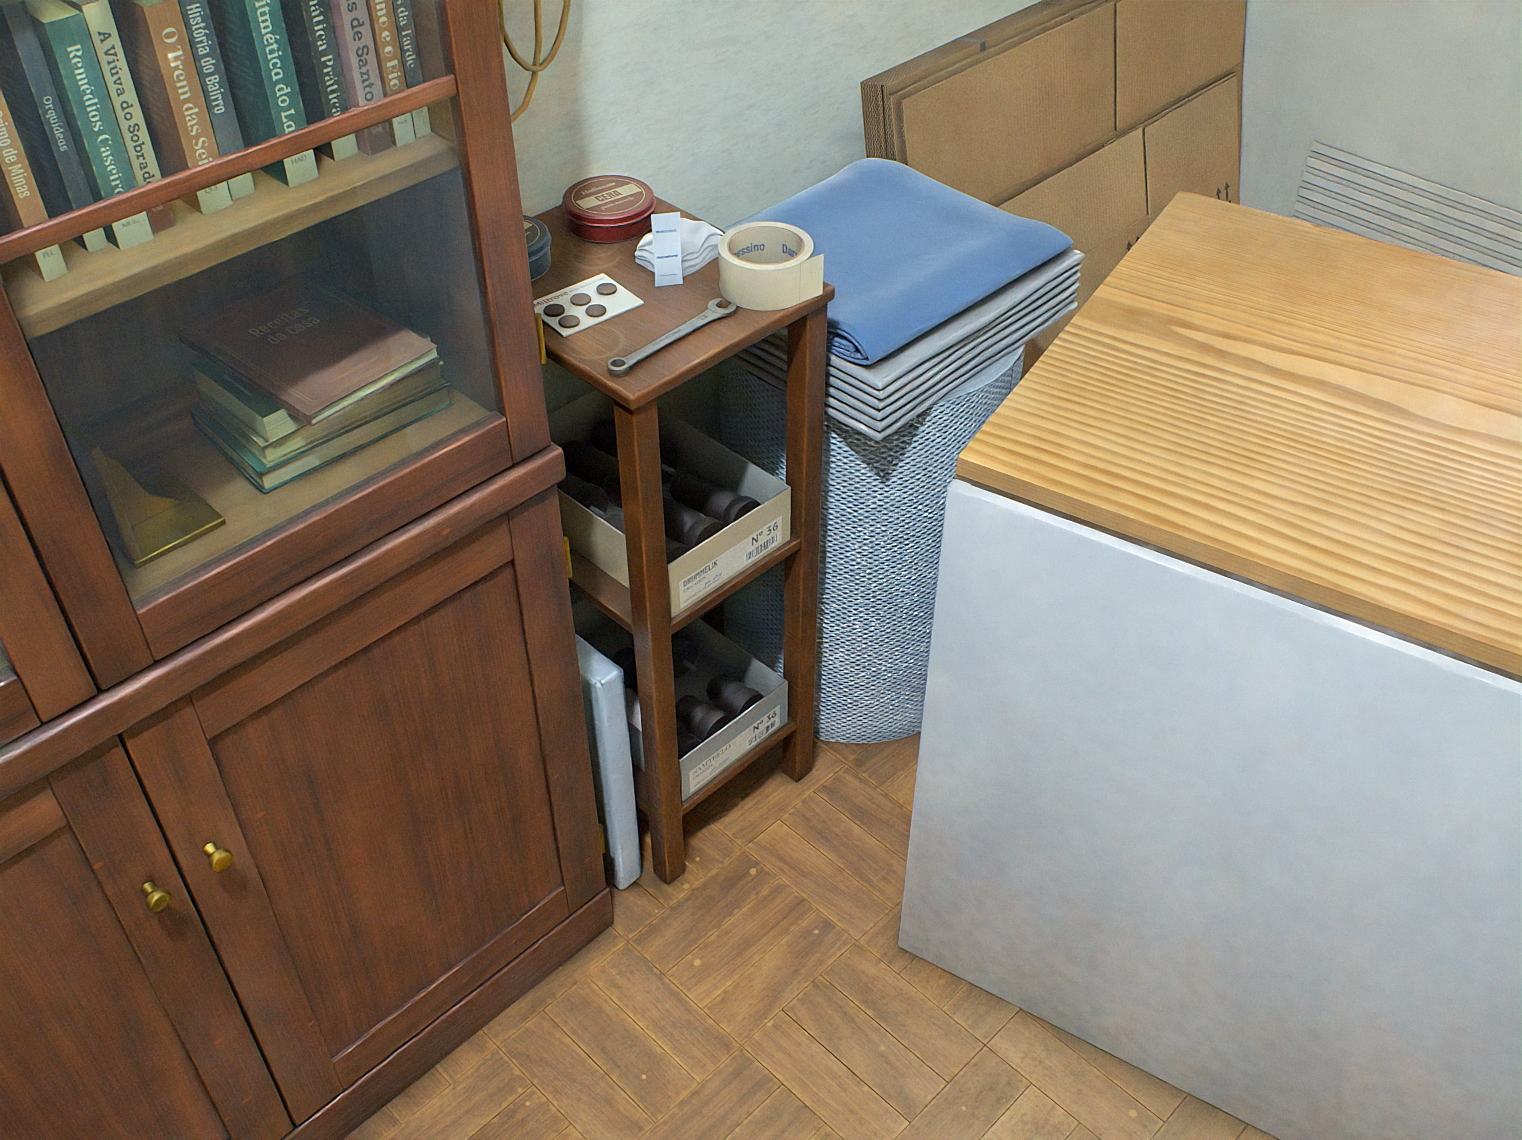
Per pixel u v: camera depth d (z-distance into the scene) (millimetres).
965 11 2076
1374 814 1315
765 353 1740
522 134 1610
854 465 1784
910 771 2089
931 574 1927
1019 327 1794
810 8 1843
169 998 1357
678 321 1498
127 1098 1392
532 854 1693
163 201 978
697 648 2064
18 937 1200
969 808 1624
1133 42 2276
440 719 1455
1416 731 1236
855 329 1621
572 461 1817
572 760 1648
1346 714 1265
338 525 1226
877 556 1882
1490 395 1425
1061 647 1401
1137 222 2410
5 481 1001
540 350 1298
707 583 1679
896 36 1992
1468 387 1435
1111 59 2250
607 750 1745
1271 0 2572
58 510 1030
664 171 1796
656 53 1694
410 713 1417
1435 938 1364
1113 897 1581
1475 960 1353
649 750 1775
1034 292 1785
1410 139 2515
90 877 1224
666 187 1812
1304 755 1318
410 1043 1687
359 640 1310
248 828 1332
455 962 1686
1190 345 1492
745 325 1492
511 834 1642
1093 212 2318
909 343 1674
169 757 1215
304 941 1469
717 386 2081
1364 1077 1534
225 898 1347
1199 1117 1700
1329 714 1275
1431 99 2457
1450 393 1428
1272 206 2766
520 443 1337
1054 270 1798
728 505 1726
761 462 1852
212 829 1292
